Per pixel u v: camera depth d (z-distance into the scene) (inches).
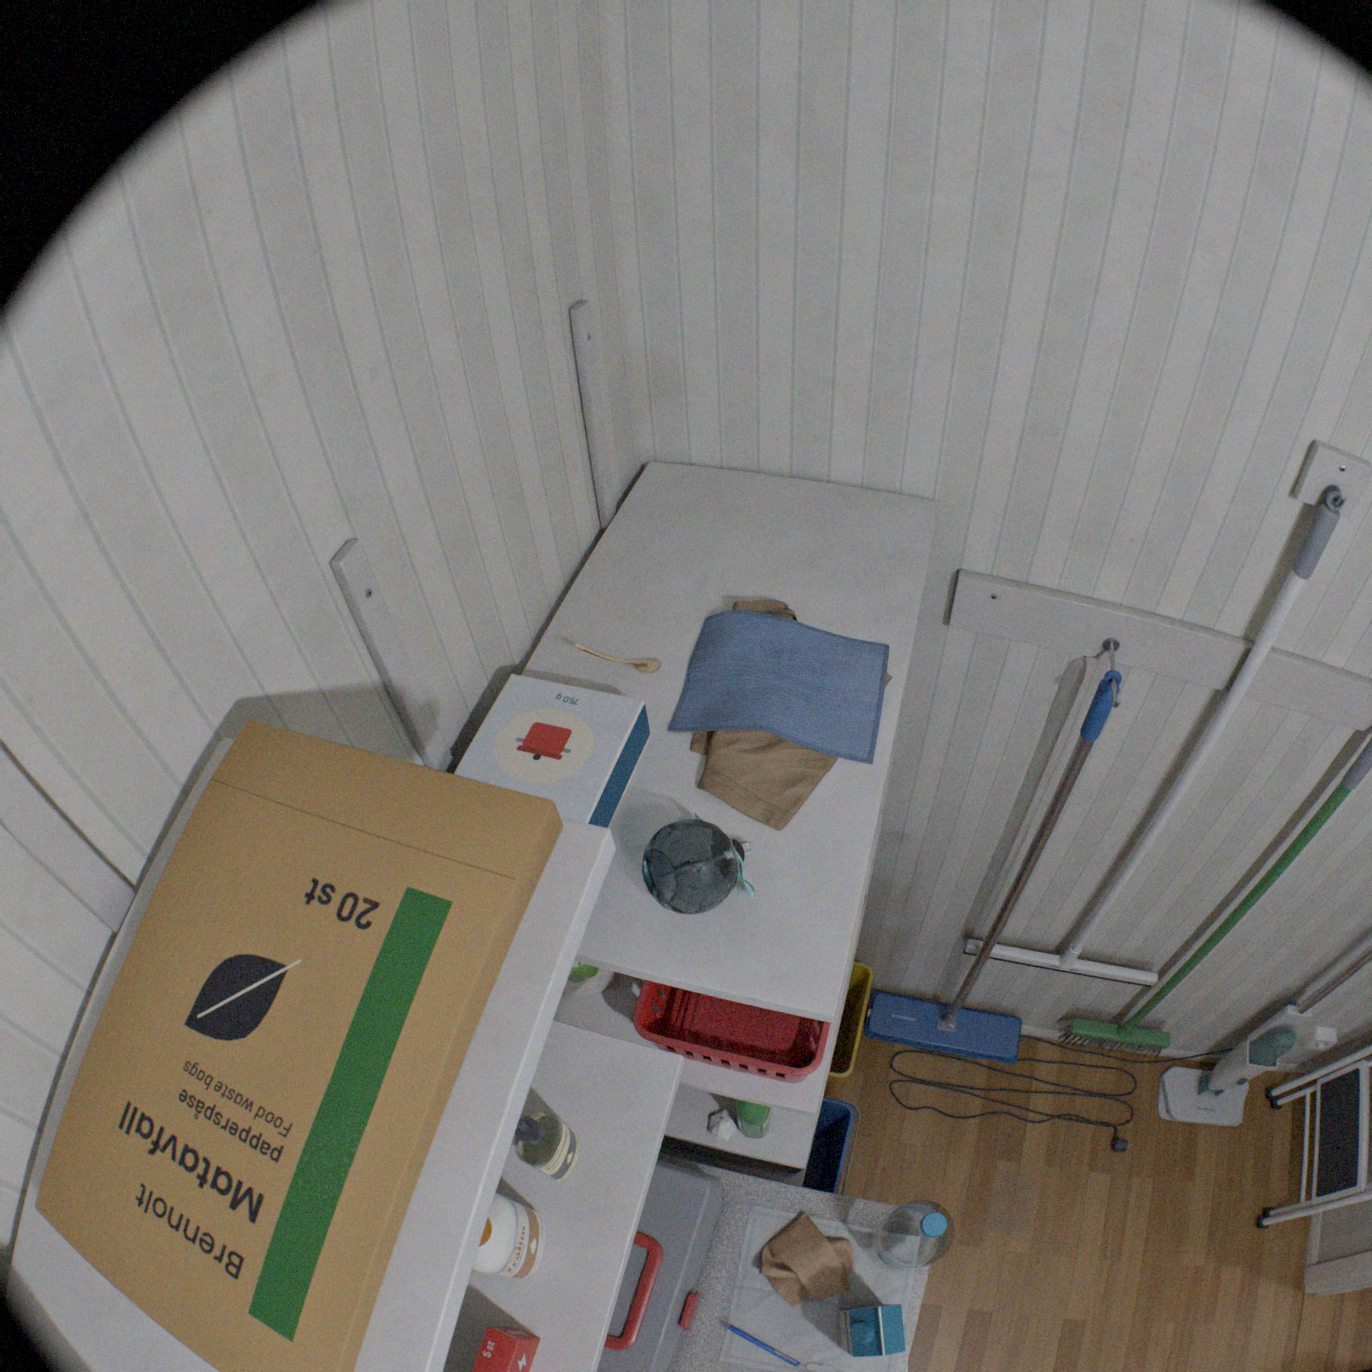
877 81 22.10
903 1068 86.98
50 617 10.58
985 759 53.59
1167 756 48.98
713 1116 48.10
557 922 13.89
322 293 15.28
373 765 14.57
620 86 23.48
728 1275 44.22
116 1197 9.76
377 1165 10.86
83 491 10.53
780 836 27.85
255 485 15.66
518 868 13.46
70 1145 10.08
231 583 15.84
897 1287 43.84
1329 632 37.65
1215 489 33.51
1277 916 60.04
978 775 55.08
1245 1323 68.47
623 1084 25.44
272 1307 9.29
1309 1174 77.66
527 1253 20.61
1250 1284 71.06
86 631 11.67
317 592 19.25
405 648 24.28
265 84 9.62
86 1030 11.93
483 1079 12.30
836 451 37.64
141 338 10.46
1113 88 19.85
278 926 12.82
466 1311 20.90
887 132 23.97
